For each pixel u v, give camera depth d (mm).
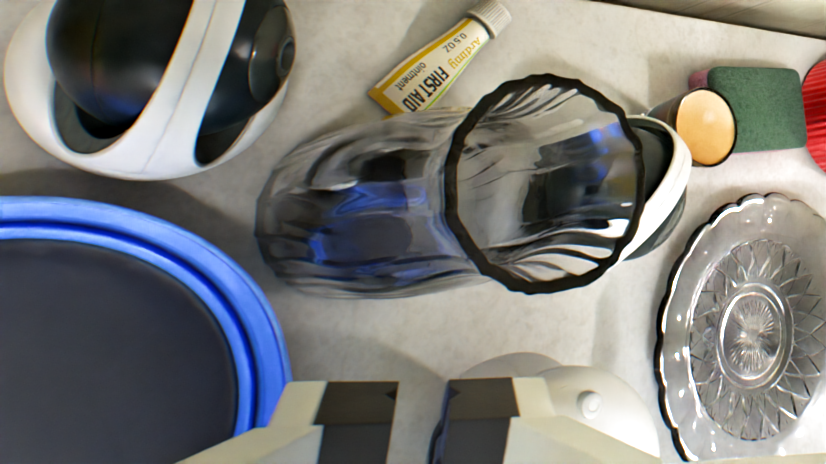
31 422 273
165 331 306
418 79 395
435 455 114
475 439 104
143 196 312
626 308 464
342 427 97
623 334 459
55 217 284
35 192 290
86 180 301
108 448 287
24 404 273
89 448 283
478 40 412
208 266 309
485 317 402
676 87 527
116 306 297
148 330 302
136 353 298
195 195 324
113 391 291
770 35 607
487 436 104
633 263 474
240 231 333
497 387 114
